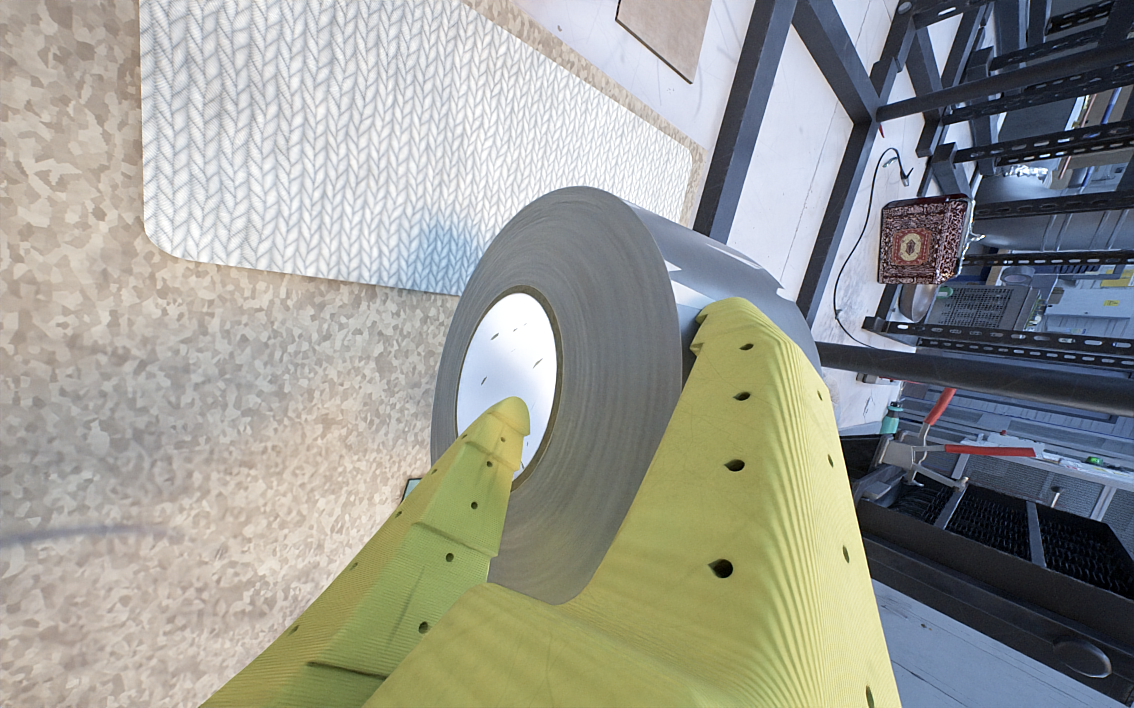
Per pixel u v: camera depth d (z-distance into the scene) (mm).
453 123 180
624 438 65
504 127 195
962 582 416
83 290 128
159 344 143
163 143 127
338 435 190
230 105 134
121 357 138
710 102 316
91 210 125
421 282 190
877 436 705
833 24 363
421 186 179
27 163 115
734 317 54
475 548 63
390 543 57
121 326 136
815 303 516
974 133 851
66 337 129
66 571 143
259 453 171
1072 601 382
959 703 2550
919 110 449
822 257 502
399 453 212
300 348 170
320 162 154
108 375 137
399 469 214
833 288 595
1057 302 4956
